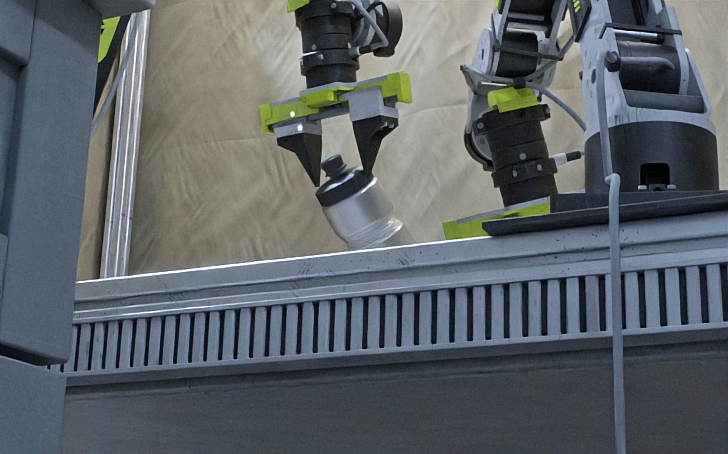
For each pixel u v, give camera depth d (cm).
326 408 126.2
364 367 94.4
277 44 205.5
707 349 84.2
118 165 206.8
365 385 97.0
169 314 98.0
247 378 98.3
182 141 206.5
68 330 56.4
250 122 203.2
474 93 139.9
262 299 100.0
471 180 183.8
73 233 57.4
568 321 84.5
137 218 207.2
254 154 201.3
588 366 89.5
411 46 194.9
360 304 91.4
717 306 80.6
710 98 172.2
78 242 57.6
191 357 96.5
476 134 137.1
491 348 87.0
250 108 204.0
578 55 182.7
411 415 128.4
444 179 184.9
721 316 80.4
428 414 127.6
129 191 205.9
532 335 85.3
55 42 57.9
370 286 96.3
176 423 137.0
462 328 87.5
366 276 97.5
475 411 125.4
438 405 123.0
